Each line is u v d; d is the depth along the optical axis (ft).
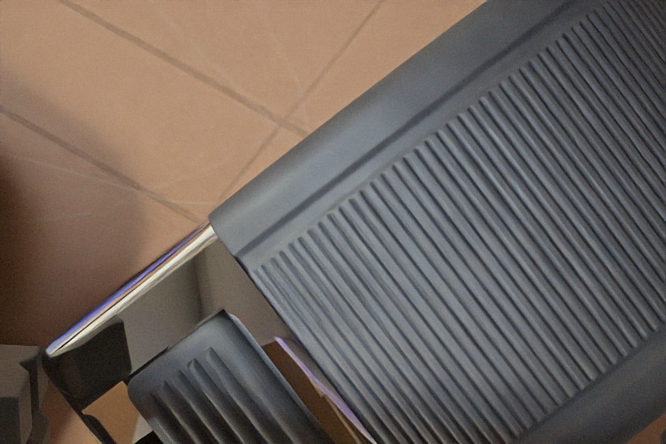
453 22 0.800
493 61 0.555
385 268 0.556
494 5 0.560
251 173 0.822
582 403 0.552
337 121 0.553
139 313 0.600
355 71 0.809
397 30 0.804
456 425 0.560
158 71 0.822
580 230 0.554
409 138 0.551
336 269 0.559
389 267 0.555
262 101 0.817
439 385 0.558
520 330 0.552
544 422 0.554
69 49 0.827
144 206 0.831
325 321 0.565
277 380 0.582
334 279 0.560
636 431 0.553
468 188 0.550
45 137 0.834
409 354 0.559
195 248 0.577
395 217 0.552
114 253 0.836
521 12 0.560
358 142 0.550
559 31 0.566
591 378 0.552
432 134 0.550
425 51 0.554
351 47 0.808
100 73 0.826
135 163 0.829
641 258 0.555
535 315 0.551
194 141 0.824
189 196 0.827
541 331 0.551
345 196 0.554
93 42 0.825
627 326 0.552
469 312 0.553
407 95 0.549
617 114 0.564
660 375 0.551
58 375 0.632
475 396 0.556
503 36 0.556
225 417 0.586
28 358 0.631
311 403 0.578
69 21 0.825
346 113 0.553
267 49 0.814
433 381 0.558
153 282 0.592
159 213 0.830
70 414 0.849
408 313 0.556
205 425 0.596
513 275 0.551
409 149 0.551
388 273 0.555
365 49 0.807
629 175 0.561
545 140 0.555
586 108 0.561
